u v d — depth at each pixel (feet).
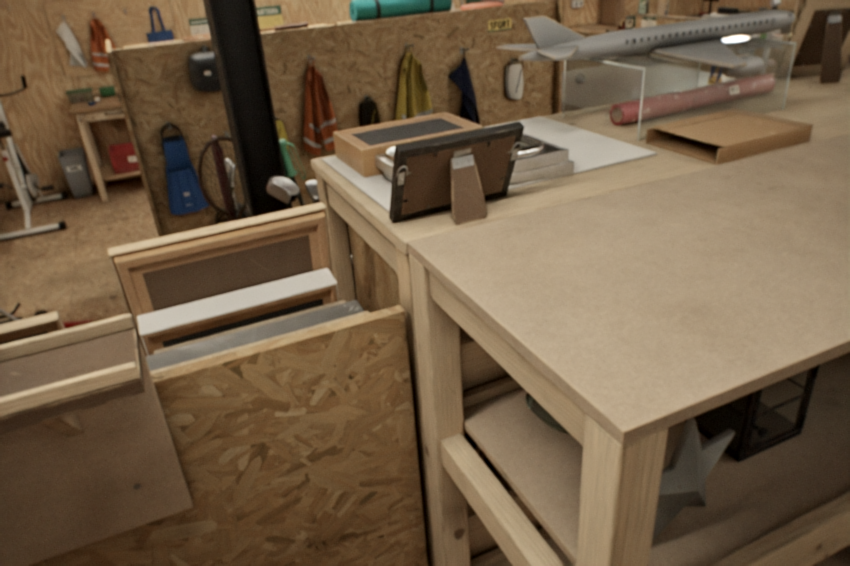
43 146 19.100
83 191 19.104
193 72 9.575
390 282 3.300
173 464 2.492
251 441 2.652
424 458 3.124
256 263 3.075
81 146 19.518
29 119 18.679
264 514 2.837
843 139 3.374
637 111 3.867
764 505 2.387
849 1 4.370
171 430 2.477
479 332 2.185
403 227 2.708
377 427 2.908
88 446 2.315
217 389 2.489
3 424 1.835
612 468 1.593
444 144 2.547
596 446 1.636
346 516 3.051
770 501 2.401
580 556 1.869
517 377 2.001
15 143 18.773
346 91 11.137
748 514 2.355
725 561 2.106
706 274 2.163
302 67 10.667
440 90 11.862
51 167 19.409
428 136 3.369
